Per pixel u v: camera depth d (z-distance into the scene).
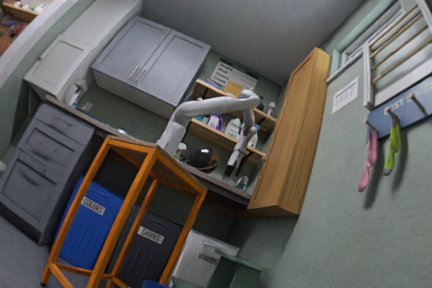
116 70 1.828
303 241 0.975
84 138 1.388
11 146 1.692
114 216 1.344
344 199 0.847
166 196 1.939
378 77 0.854
